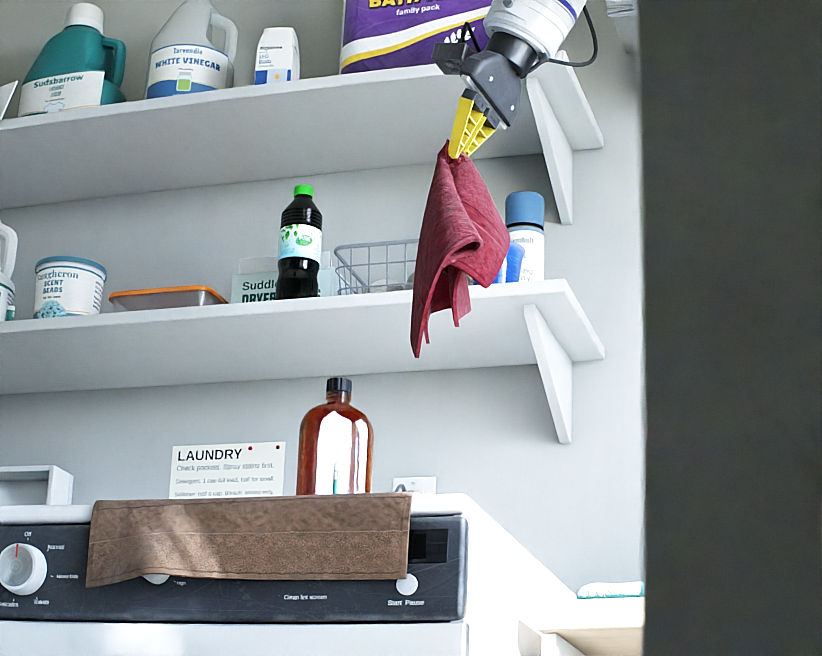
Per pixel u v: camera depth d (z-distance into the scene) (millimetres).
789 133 458
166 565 1728
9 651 1792
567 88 2482
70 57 2828
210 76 2708
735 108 465
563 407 2476
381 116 2595
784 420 431
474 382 2600
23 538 1828
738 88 467
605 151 2670
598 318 2576
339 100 2548
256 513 1747
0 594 1812
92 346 2576
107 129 2663
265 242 2796
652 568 426
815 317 438
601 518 2466
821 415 428
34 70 2851
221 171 2806
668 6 482
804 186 451
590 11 2767
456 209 1832
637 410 2507
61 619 1788
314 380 2682
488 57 1884
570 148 2670
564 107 2541
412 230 2723
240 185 2850
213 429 2705
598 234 2624
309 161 2759
